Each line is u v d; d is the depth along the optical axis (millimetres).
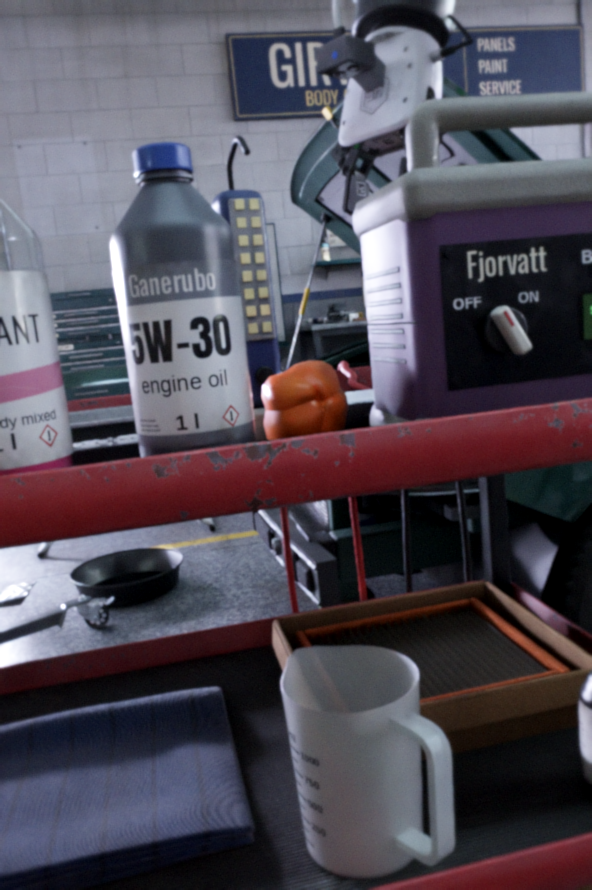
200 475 451
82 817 680
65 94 5375
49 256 5519
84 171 5480
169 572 2700
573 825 618
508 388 523
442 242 497
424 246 497
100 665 982
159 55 5467
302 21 5639
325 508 1869
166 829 643
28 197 5428
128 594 2630
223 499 456
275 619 1023
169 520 452
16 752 796
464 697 724
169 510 450
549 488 1415
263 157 5731
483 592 1013
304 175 2407
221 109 5614
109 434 758
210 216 489
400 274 519
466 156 1600
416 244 500
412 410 532
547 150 6198
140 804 690
